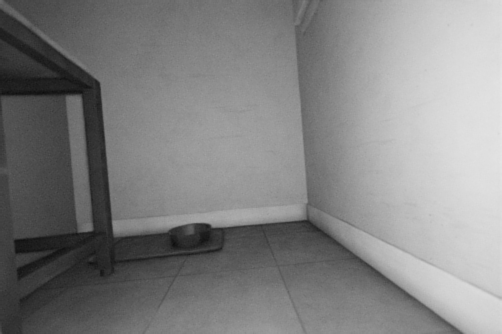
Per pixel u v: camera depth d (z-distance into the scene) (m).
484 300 0.327
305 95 1.086
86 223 1.119
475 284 0.350
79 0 1.119
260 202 1.173
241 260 0.724
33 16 1.109
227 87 1.159
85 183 1.128
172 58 1.144
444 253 0.399
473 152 0.337
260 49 1.166
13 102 0.840
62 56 0.545
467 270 0.360
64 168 1.063
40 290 0.627
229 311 0.469
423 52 0.410
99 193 0.685
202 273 0.654
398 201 0.505
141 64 1.137
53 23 1.114
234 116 1.162
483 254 0.334
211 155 1.158
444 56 0.371
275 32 1.169
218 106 1.158
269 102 1.170
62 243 0.672
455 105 0.359
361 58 0.603
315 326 0.406
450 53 0.360
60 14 1.115
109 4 1.126
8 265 0.364
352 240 0.708
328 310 0.447
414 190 0.457
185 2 1.145
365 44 0.581
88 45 1.123
